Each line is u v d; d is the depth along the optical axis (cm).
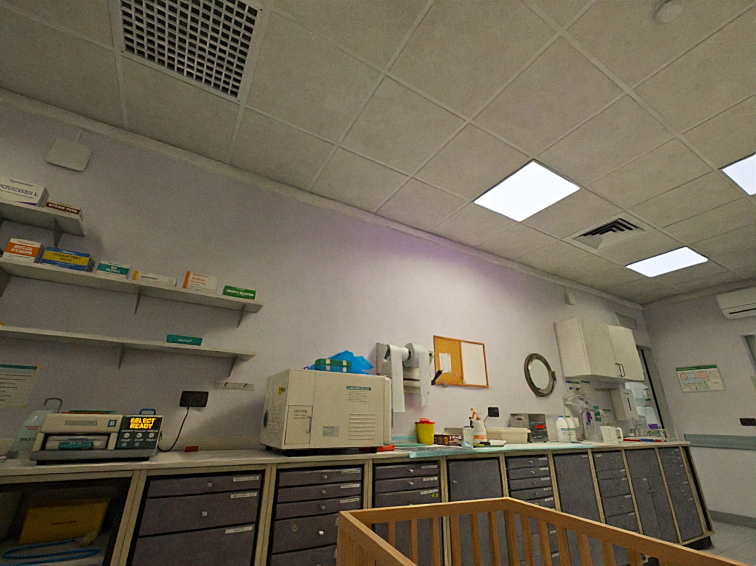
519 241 345.8
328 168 248.8
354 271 274.5
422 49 168.0
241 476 146.9
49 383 164.0
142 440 137.8
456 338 307.8
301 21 157.0
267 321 226.4
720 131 212.6
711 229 319.7
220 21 172.2
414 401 264.5
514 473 224.4
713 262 384.6
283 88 189.0
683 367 462.7
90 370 173.1
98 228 194.4
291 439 161.4
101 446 132.4
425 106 198.5
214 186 237.4
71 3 151.3
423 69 177.6
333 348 244.2
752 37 160.7
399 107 199.4
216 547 135.0
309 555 150.2
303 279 249.4
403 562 70.6
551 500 233.6
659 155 232.4
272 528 149.6
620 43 164.1
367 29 159.8
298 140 224.1
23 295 169.3
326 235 271.8
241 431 198.6
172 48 168.6
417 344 261.2
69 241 185.7
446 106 199.2
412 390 261.2
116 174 208.1
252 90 190.3
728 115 201.5
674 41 162.9
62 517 140.1
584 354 354.7
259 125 213.1
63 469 120.3
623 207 290.1
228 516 140.1
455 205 289.5
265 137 222.1
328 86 187.5
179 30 176.5
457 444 243.2
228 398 200.6
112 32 163.2
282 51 169.9
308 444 164.6
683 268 400.5
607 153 231.2
